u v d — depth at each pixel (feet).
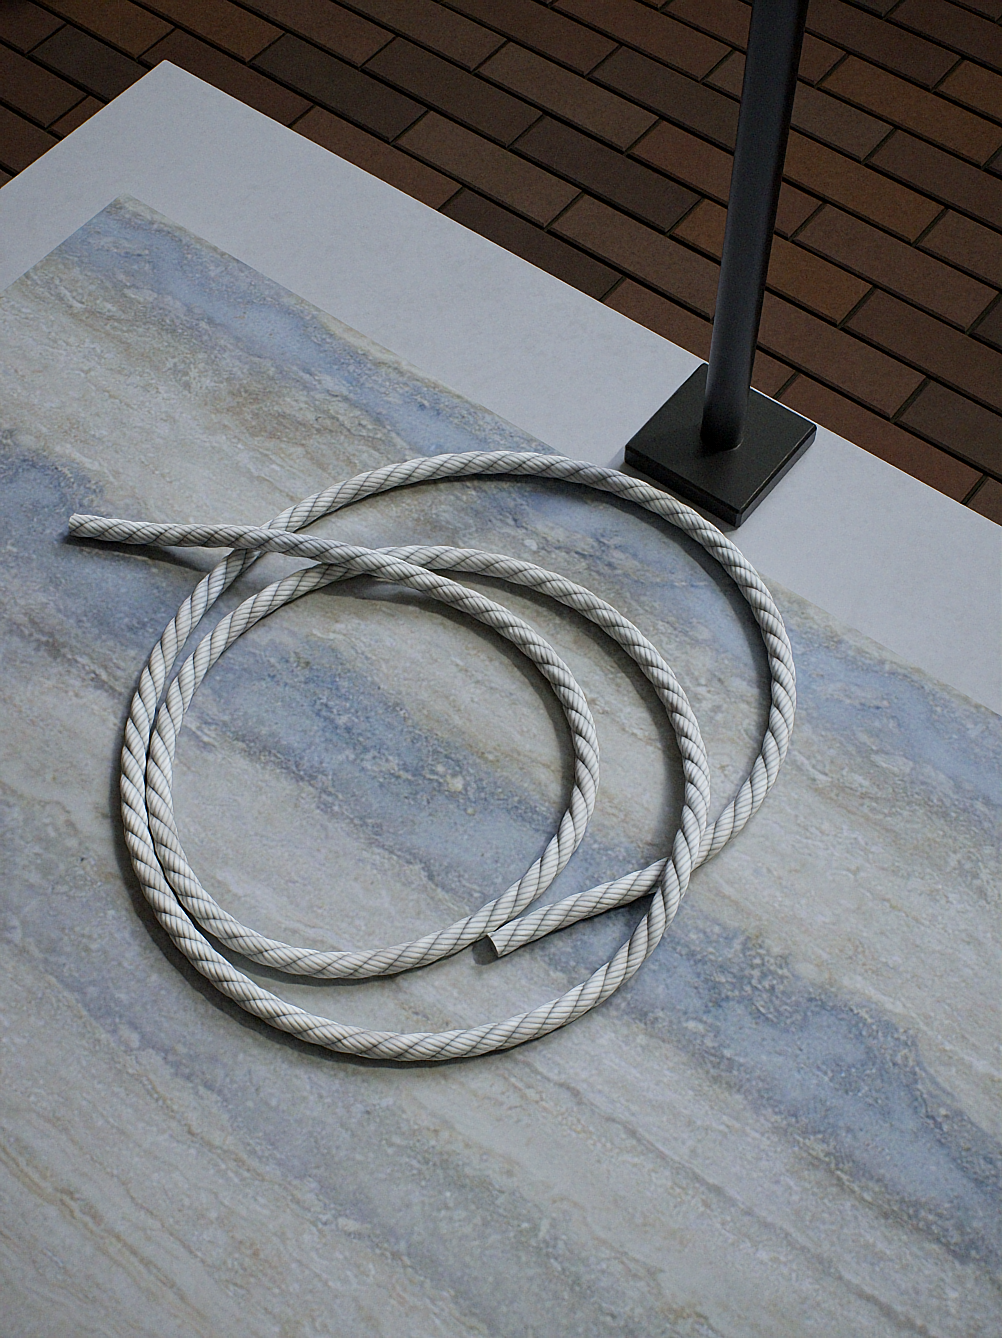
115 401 2.623
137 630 2.415
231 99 2.957
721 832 2.208
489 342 2.673
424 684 2.363
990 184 6.217
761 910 2.187
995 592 2.425
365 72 6.593
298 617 2.421
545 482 2.532
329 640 2.401
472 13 6.733
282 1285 1.967
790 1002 2.126
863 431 5.662
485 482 2.534
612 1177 2.022
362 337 2.679
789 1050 2.095
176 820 2.266
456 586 2.408
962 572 2.443
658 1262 1.973
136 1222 2.006
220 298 2.725
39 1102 2.079
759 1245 1.980
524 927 2.147
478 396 2.619
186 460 2.564
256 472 2.551
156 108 2.949
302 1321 1.947
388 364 2.651
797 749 2.302
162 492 2.535
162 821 2.232
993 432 5.650
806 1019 2.114
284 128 2.919
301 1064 2.097
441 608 2.425
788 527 2.488
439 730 2.327
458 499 2.519
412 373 2.641
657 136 6.371
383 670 2.375
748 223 2.142
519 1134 2.049
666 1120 2.055
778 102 1.987
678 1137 2.044
